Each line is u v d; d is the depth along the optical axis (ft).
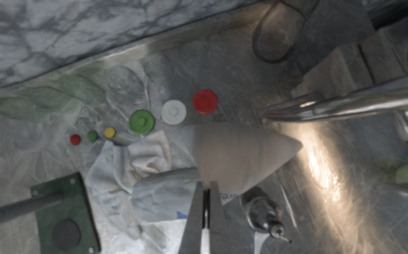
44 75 1.853
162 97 1.984
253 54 1.995
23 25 1.342
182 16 1.779
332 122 1.857
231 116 1.935
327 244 1.767
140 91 2.000
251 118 1.925
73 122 1.992
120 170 1.819
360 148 1.819
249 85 1.962
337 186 1.791
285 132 1.865
